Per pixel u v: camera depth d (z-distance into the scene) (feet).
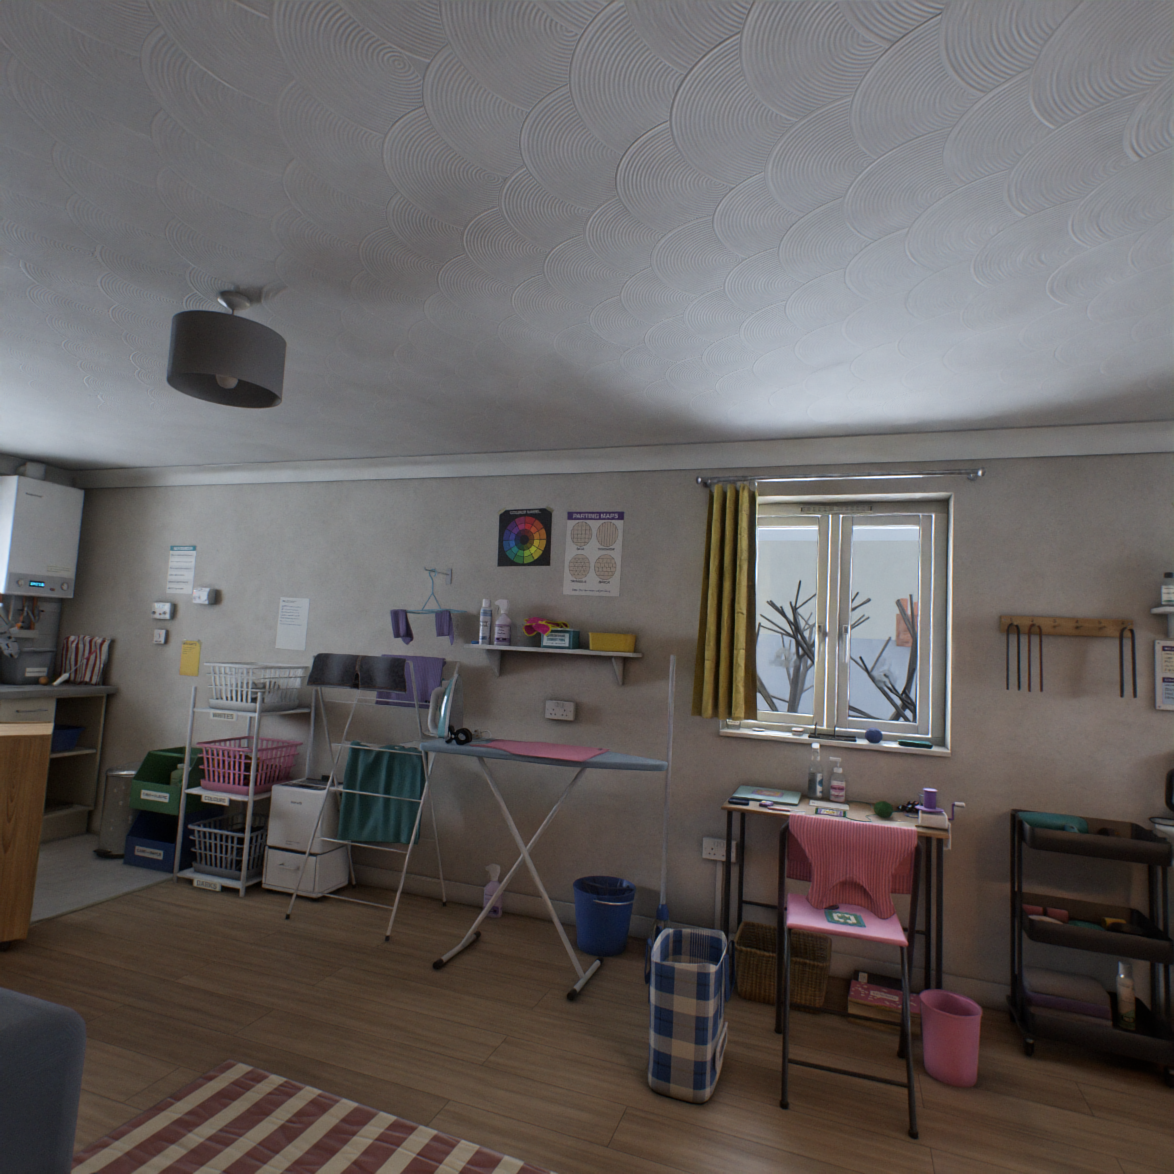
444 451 12.505
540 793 11.843
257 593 14.209
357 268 6.396
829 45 3.827
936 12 3.610
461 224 5.630
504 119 4.481
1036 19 3.627
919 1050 8.333
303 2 3.742
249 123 4.649
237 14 3.839
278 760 12.791
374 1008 8.594
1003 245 5.550
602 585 11.808
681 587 11.367
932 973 9.697
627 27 3.778
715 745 10.966
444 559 12.860
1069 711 9.485
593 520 11.967
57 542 14.987
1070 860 9.336
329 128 4.650
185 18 3.886
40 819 9.801
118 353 8.764
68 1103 3.234
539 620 11.678
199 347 6.569
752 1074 7.666
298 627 13.794
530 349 7.949
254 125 4.665
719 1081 7.509
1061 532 9.701
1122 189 4.856
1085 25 3.650
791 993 9.078
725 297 6.560
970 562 10.032
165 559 15.105
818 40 3.800
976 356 7.551
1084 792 9.351
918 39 3.768
